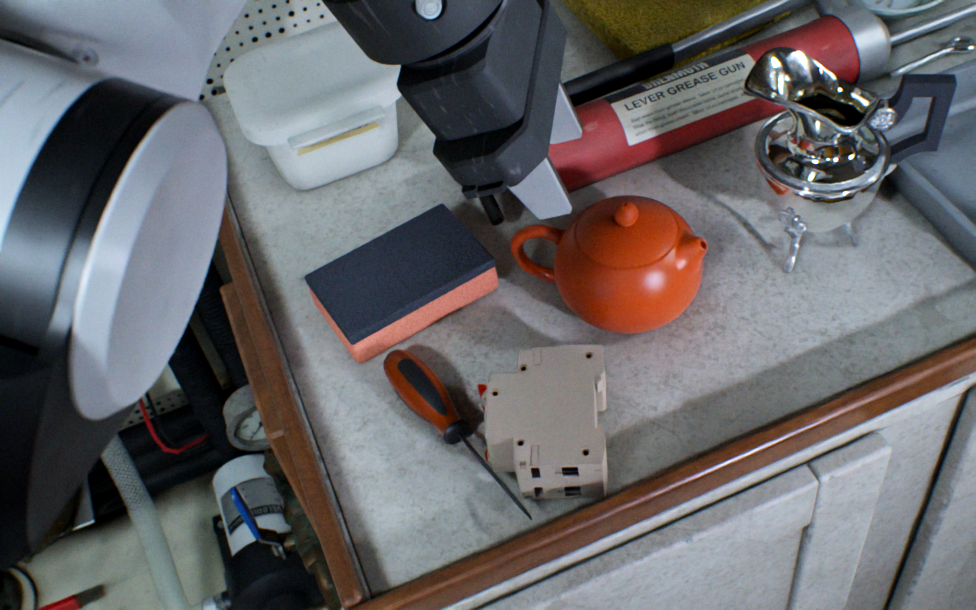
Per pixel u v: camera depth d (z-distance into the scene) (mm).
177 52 304
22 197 207
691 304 674
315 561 826
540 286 702
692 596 643
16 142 210
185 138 226
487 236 740
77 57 276
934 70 792
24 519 218
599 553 581
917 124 747
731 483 586
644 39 837
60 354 208
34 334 212
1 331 212
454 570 547
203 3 320
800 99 623
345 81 752
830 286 668
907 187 692
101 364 219
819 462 594
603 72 760
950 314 640
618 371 648
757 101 744
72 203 207
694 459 599
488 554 550
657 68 774
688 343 654
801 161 619
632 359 652
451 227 708
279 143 735
